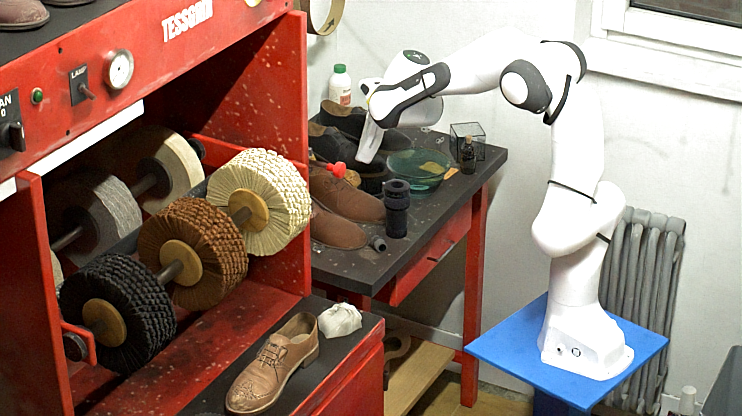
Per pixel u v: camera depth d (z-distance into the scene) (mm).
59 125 1964
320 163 2685
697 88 3241
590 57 3359
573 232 2700
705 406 3034
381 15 3593
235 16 2383
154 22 2153
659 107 3329
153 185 2595
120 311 2088
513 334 2942
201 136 2709
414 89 2874
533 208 3585
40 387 2039
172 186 2585
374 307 3943
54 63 1928
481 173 3336
